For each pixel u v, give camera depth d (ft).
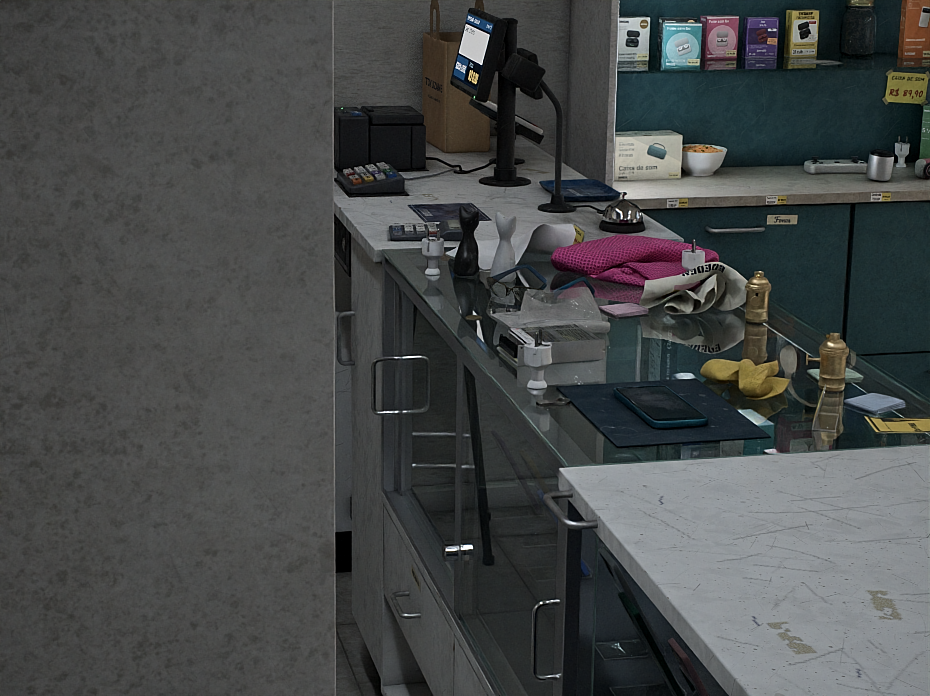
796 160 15.736
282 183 3.822
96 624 3.973
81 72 3.670
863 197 14.665
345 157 13.450
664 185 14.792
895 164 15.868
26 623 3.936
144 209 3.769
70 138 3.698
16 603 3.919
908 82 15.770
